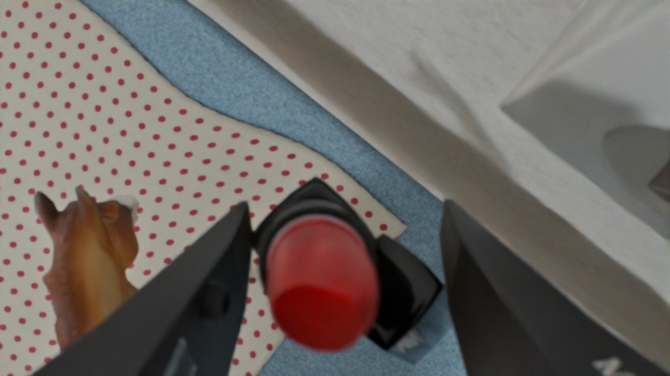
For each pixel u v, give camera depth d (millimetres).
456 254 84
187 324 67
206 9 779
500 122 244
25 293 306
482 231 83
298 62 569
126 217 177
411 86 304
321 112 300
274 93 300
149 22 304
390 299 96
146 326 63
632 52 57
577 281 537
